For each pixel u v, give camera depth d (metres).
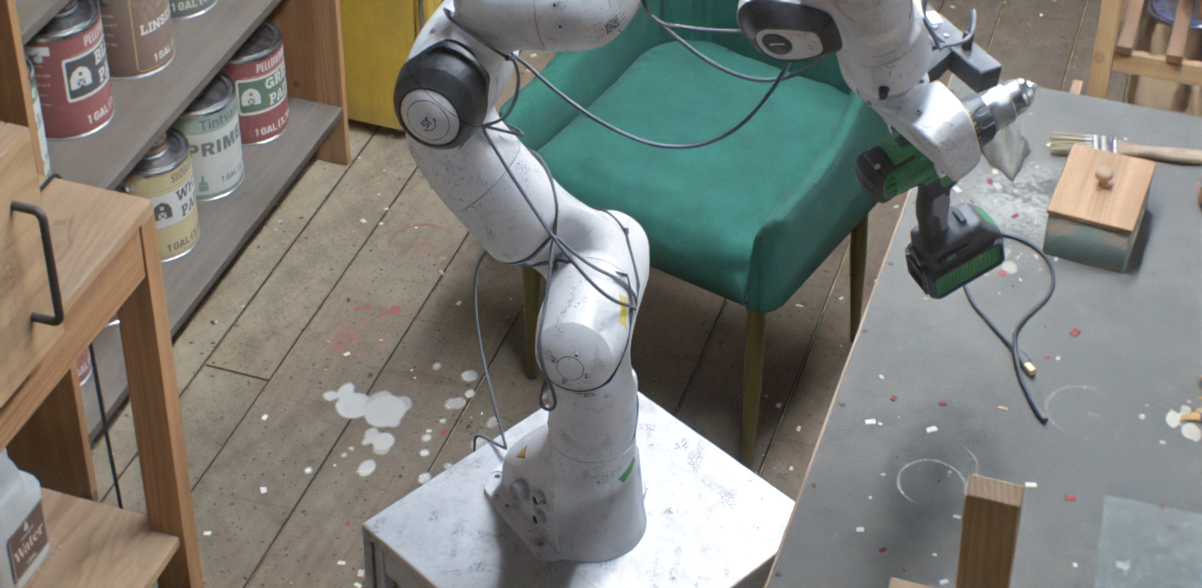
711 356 4.032
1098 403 2.565
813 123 3.710
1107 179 2.784
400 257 4.264
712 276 3.510
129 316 3.083
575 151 3.656
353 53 4.498
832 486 2.443
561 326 2.369
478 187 2.359
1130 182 2.809
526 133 3.671
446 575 2.599
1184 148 2.999
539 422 2.823
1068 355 2.636
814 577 2.329
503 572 2.604
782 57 2.135
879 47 2.110
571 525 2.597
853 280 3.961
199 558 3.380
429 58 2.232
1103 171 2.789
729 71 2.285
